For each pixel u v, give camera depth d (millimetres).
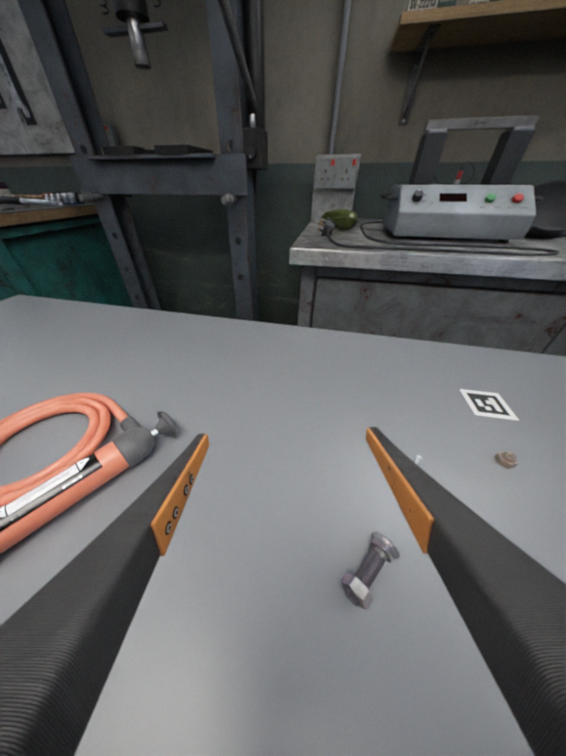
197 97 1011
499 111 863
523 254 567
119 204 1064
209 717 164
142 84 1023
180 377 448
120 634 52
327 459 316
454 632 195
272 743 156
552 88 810
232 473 301
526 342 694
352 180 876
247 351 517
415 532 69
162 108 1056
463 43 779
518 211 635
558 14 643
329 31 838
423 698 170
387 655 185
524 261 548
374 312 736
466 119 643
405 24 685
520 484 290
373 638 192
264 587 216
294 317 1526
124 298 1513
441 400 401
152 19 908
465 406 391
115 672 179
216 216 1270
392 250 614
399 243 668
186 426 358
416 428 356
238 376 450
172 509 75
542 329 664
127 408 387
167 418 318
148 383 435
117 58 992
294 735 158
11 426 339
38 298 749
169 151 794
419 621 200
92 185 942
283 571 225
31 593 213
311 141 1017
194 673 178
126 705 167
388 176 1031
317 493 282
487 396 408
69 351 516
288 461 314
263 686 174
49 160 1281
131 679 176
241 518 261
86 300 1274
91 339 555
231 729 160
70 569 54
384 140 969
